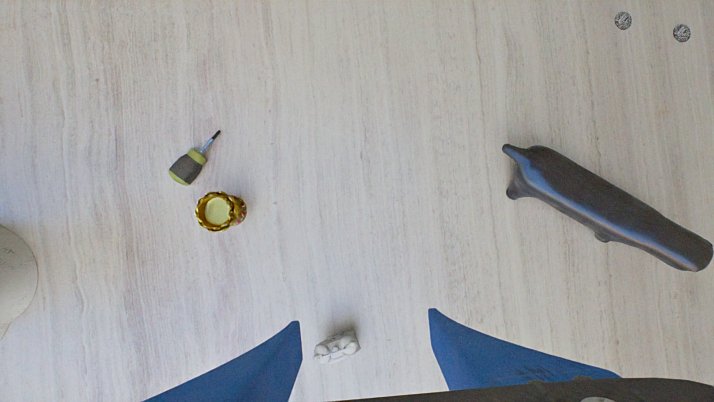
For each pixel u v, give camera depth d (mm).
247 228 628
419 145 626
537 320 620
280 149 629
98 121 633
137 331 628
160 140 632
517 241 622
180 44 634
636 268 619
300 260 626
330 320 624
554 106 624
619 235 545
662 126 621
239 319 626
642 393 68
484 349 116
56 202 632
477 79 626
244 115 630
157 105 633
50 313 630
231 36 633
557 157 541
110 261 630
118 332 628
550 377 92
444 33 628
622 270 619
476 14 628
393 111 627
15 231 633
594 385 71
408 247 624
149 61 634
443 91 627
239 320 626
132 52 634
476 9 628
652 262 619
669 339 616
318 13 631
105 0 636
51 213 632
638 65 623
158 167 631
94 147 633
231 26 633
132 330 628
